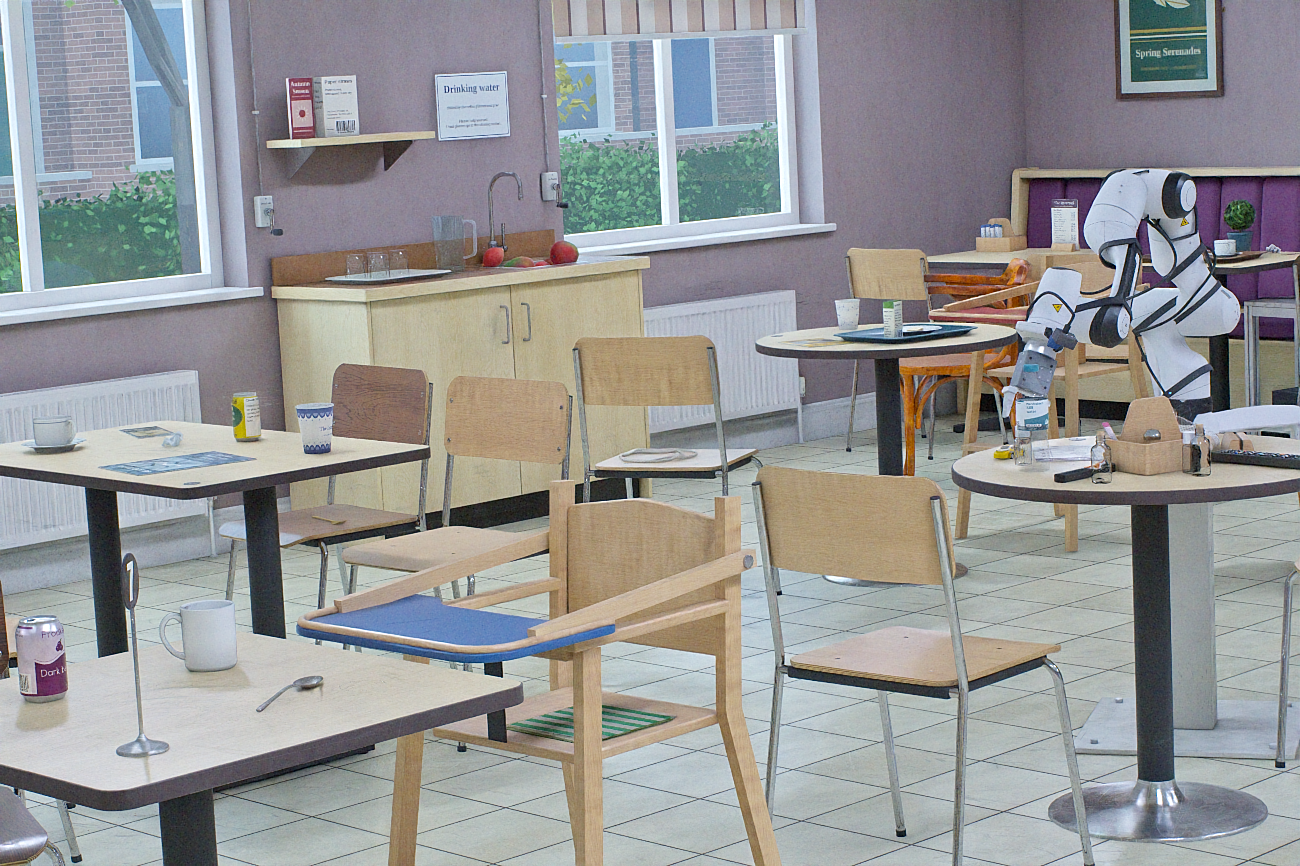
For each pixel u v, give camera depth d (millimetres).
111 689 3877
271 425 9555
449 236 10073
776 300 11206
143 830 5896
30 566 8882
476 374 9518
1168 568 5559
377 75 9790
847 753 6254
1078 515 9307
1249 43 11543
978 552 8706
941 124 12022
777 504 5108
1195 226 6064
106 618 6710
